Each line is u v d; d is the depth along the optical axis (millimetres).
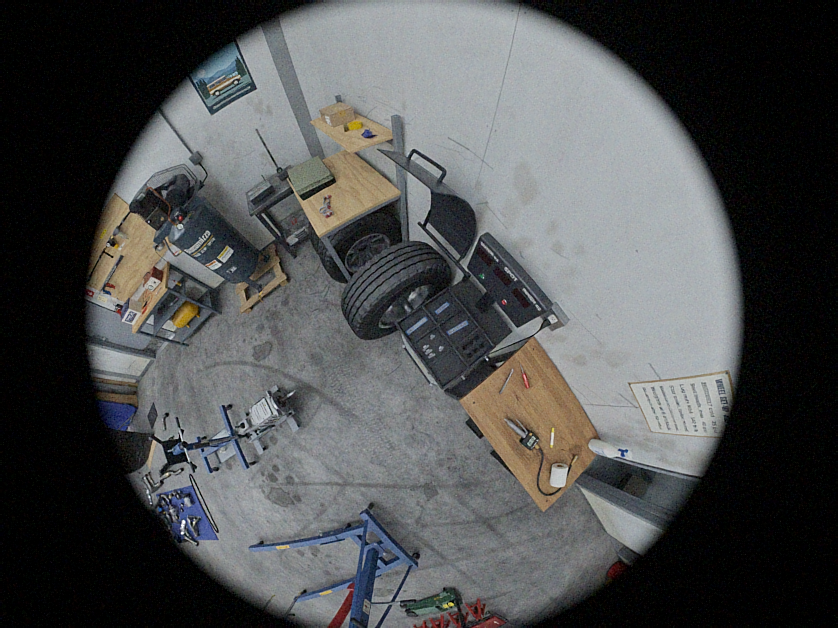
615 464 1397
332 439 1635
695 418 258
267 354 1882
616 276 446
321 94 1167
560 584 881
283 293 2101
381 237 1723
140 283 1104
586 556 995
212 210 1136
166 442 779
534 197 563
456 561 1193
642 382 474
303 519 1336
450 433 1655
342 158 1412
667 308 319
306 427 1663
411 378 1816
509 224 744
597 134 266
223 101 694
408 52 435
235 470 1450
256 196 1375
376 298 1010
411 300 1574
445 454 1595
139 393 1597
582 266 549
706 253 168
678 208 194
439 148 768
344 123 904
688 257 217
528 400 908
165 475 1168
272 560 1079
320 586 1008
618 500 821
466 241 1022
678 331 301
